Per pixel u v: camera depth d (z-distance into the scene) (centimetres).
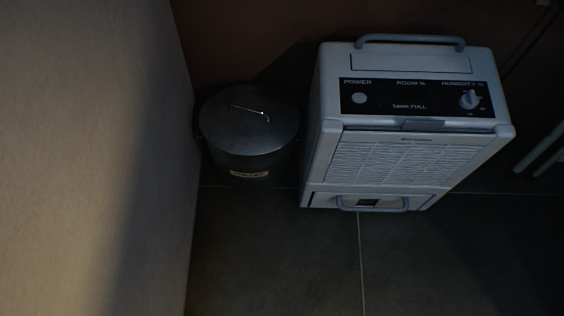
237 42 92.4
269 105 99.2
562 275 112.0
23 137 31.9
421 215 119.1
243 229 116.1
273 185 122.1
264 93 101.2
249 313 106.4
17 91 30.8
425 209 115.1
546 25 81.7
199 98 113.9
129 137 56.6
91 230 45.3
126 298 57.9
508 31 87.2
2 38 28.4
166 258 81.2
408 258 113.6
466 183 123.9
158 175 72.5
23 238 32.2
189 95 97.8
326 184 98.9
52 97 36.0
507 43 90.7
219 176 123.0
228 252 113.1
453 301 108.8
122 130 53.8
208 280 109.8
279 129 96.7
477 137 74.8
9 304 30.0
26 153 32.4
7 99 29.6
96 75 45.1
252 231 115.9
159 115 71.6
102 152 47.6
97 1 44.3
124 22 53.0
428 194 105.0
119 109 52.4
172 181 83.4
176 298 92.3
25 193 32.4
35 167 33.7
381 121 75.2
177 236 90.6
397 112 75.7
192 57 97.6
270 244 114.4
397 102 76.6
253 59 97.8
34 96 33.1
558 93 108.1
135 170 59.7
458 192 122.8
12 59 29.8
